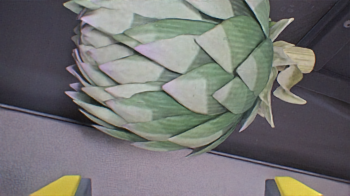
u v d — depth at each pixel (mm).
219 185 441
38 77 368
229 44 248
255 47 262
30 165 352
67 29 345
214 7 251
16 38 341
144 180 399
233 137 467
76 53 279
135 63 247
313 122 478
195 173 434
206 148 287
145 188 394
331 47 387
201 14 257
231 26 251
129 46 255
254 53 255
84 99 294
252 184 465
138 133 262
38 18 334
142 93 249
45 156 363
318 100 456
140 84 249
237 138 470
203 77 248
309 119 473
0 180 333
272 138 481
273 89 433
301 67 321
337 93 427
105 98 256
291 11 376
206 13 249
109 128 288
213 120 262
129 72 247
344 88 425
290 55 317
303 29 392
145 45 239
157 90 251
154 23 242
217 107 259
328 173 547
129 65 246
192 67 246
